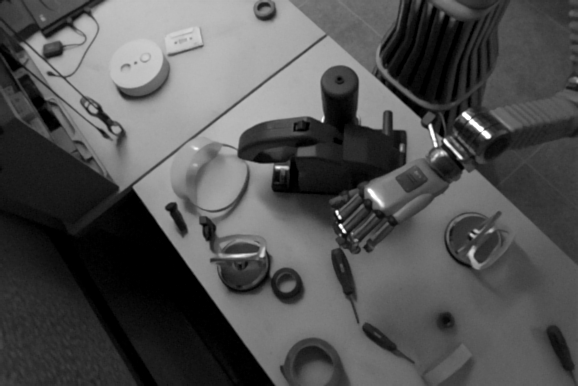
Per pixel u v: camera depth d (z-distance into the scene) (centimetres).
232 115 108.4
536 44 183.2
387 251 92.6
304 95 107.6
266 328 90.8
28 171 82.2
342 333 88.5
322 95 78.4
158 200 103.6
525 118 66.8
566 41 181.8
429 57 106.1
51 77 120.4
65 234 116.1
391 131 93.4
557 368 81.0
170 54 116.5
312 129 79.4
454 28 92.3
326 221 96.5
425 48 108.1
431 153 67.2
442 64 104.9
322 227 96.2
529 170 166.1
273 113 107.1
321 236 95.6
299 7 205.8
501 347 83.6
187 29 117.7
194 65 114.9
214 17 119.3
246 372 156.1
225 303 93.6
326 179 89.5
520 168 166.8
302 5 205.9
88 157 106.2
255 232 97.9
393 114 102.8
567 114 69.0
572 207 159.4
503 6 95.1
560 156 166.2
